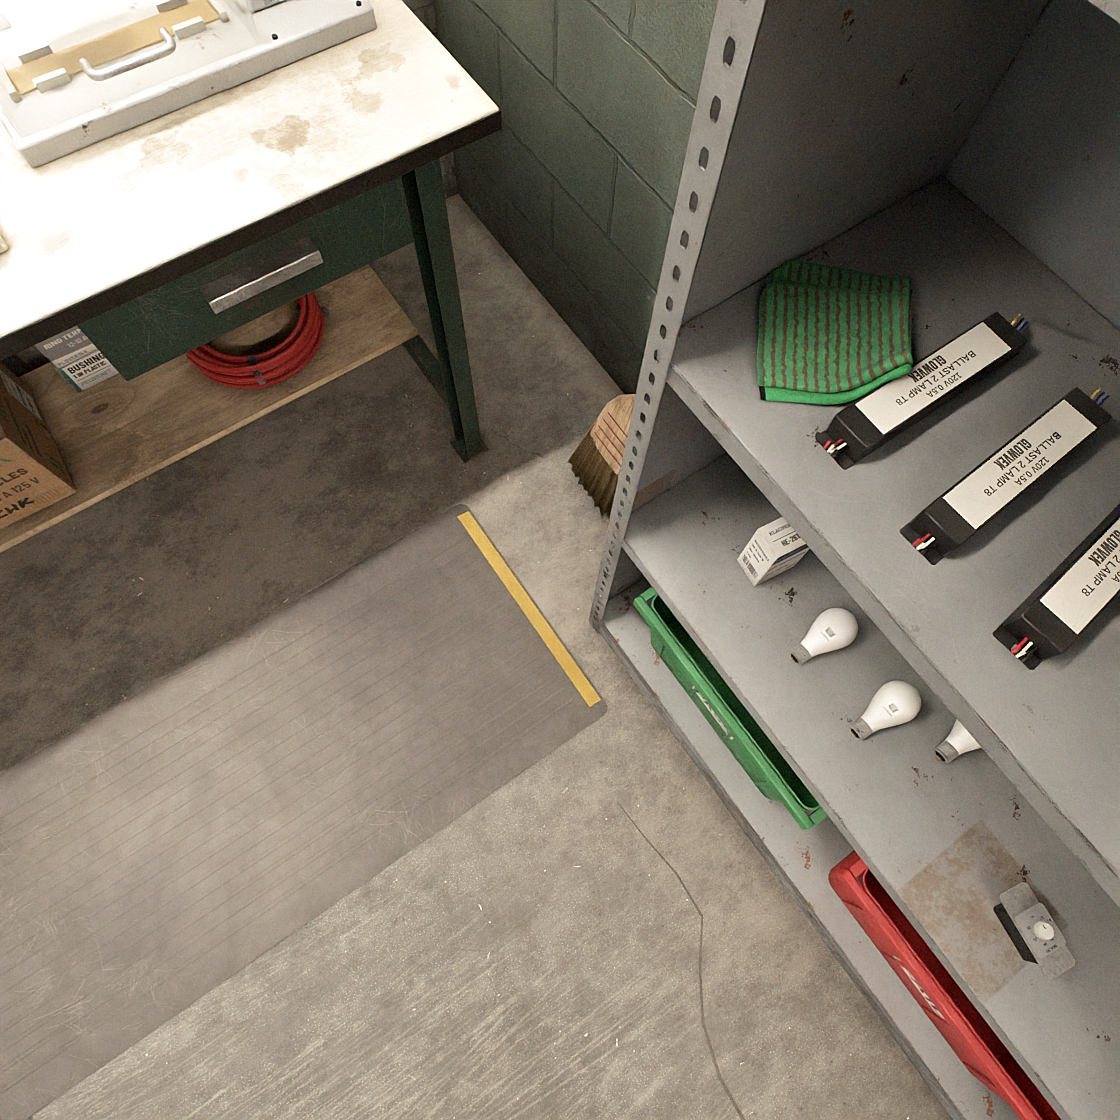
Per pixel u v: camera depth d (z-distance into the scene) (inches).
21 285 33.77
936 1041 51.52
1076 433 26.71
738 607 43.95
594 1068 53.40
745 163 23.21
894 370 26.94
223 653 63.33
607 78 49.74
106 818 58.10
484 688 62.65
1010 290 30.53
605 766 61.09
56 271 34.11
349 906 56.80
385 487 69.80
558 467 71.07
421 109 38.52
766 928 57.02
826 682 42.45
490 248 80.60
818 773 40.59
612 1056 53.70
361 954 55.64
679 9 41.12
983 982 37.11
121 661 63.17
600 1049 53.84
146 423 62.71
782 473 27.14
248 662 62.91
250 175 36.55
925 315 29.95
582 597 66.36
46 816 58.08
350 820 58.57
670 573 44.62
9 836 57.48
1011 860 39.23
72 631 64.00
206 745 60.35
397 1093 52.54
